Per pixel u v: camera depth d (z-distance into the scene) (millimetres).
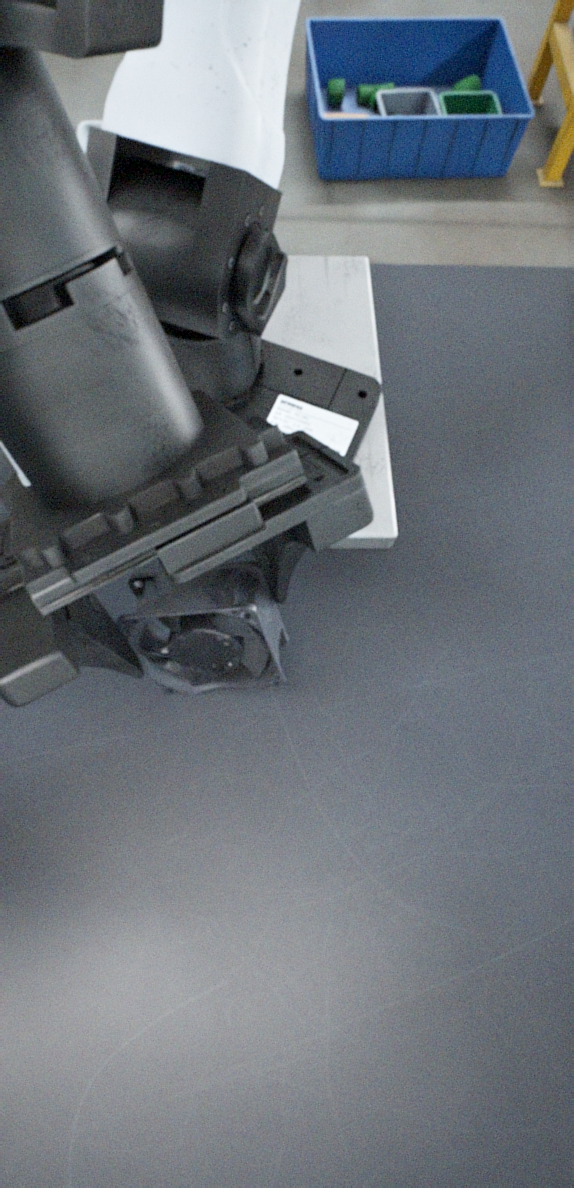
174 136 272
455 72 1912
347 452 398
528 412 447
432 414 444
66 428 186
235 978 319
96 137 276
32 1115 297
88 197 175
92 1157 292
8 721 360
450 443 436
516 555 407
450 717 369
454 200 1776
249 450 191
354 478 195
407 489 422
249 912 330
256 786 352
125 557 182
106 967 319
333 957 324
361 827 347
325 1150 296
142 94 269
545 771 360
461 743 364
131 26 149
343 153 1714
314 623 387
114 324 182
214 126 268
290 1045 310
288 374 418
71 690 368
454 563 404
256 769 356
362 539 393
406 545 407
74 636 214
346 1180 292
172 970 319
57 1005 312
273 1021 313
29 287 169
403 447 433
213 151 271
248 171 271
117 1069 304
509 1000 320
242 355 374
